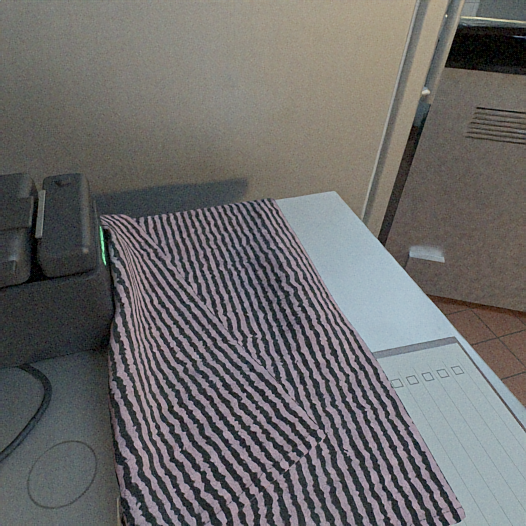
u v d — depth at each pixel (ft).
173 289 1.528
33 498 1.018
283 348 1.347
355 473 1.056
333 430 1.139
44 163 2.028
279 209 1.957
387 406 1.199
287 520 0.972
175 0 1.752
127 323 1.249
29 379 1.262
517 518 1.003
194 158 2.260
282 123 2.286
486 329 5.132
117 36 1.772
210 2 1.796
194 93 2.031
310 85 2.191
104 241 1.474
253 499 1.003
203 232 1.811
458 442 1.140
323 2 1.940
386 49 2.191
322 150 2.487
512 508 1.020
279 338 1.376
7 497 1.018
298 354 1.323
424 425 1.173
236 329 1.414
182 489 0.990
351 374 1.274
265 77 2.088
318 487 1.028
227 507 0.973
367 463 1.076
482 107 3.724
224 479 1.020
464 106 3.753
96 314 1.230
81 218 1.180
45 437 1.131
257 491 1.005
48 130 1.934
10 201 1.176
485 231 4.520
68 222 1.162
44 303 1.143
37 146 1.966
